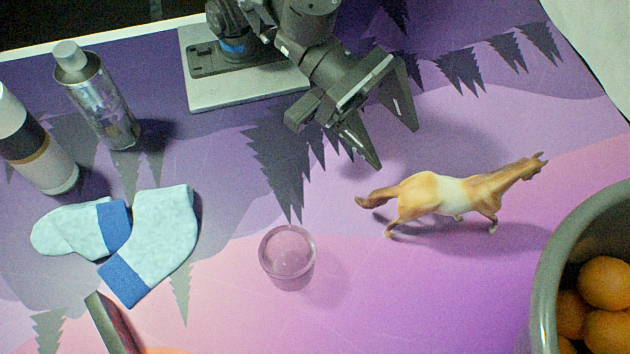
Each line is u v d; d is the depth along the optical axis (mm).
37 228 677
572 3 826
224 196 707
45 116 790
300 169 729
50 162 657
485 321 608
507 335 598
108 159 744
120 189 716
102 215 661
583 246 483
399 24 890
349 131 572
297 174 725
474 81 815
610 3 750
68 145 759
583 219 414
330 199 702
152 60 852
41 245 663
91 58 632
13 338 605
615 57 766
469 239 666
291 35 523
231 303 624
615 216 456
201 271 647
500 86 809
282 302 624
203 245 667
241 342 599
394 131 763
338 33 880
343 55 551
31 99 809
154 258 649
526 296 623
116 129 710
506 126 765
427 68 832
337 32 881
